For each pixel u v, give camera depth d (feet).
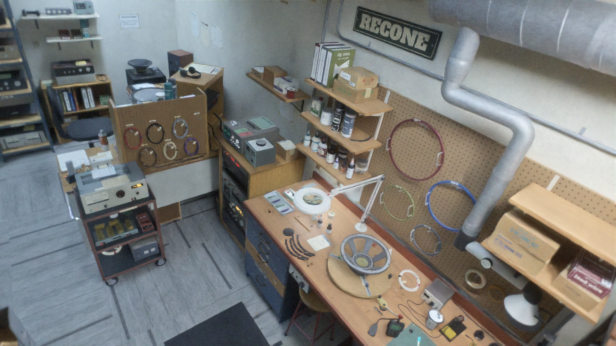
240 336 8.247
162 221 10.801
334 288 6.370
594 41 3.234
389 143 6.734
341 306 6.062
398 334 5.585
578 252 4.604
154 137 8.952
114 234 8.226
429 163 6.235
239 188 9.149
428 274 6.845
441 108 5.836
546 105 4.544
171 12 14.819
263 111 10.847
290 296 8.166
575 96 4.251
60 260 9.283
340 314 5.924
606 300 4.200
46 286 8.571
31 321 7.770
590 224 4.122
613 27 3.118
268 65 9.913
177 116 9.046
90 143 12.720
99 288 8.762
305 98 8.569
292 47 8.770
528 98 4.702
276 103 10.097
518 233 4.434
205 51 13.340
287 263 7.233
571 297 4.113
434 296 6.179
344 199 8.428
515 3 3.734
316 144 7.848
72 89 13.346
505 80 4.886
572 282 4.084
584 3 3.336
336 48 6.644
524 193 4.522
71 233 10.128
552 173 4.630
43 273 8.866
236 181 9.339
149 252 9.166
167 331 8.091
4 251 9.235
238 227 10.058
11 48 10.943
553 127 4.487
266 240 7.807
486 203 4.982
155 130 8.864
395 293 6.461
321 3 7.507
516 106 4.857
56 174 12.280
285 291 7.858
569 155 4.473
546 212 4.211
